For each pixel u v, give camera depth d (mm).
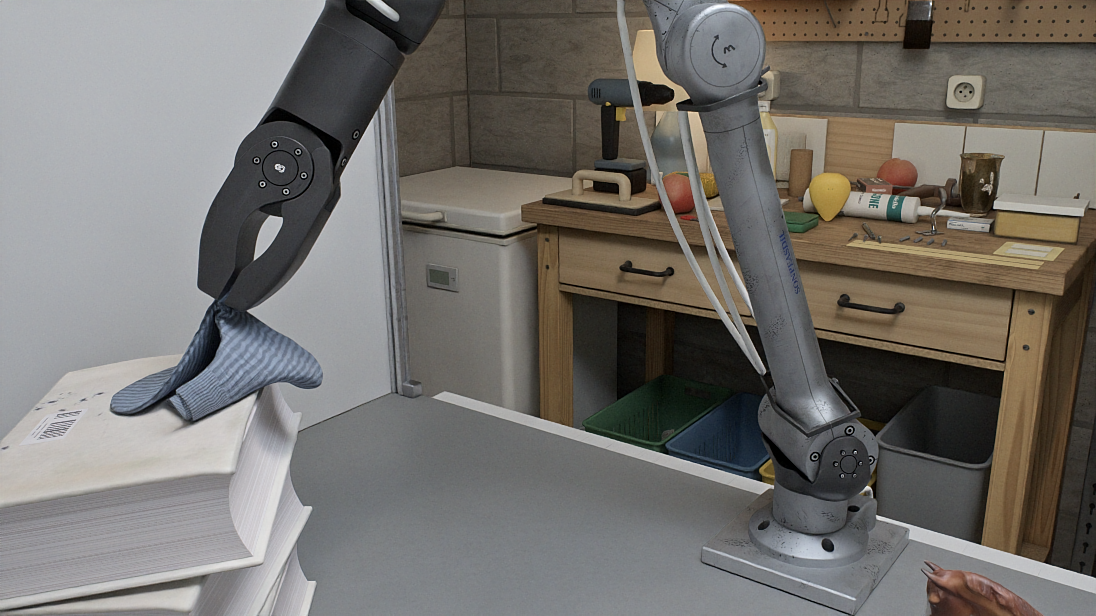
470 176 2614
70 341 929
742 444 2418
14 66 847
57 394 732
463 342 2289
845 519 870
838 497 814
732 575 865
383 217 1221
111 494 575
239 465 624
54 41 870
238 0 1012
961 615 592
